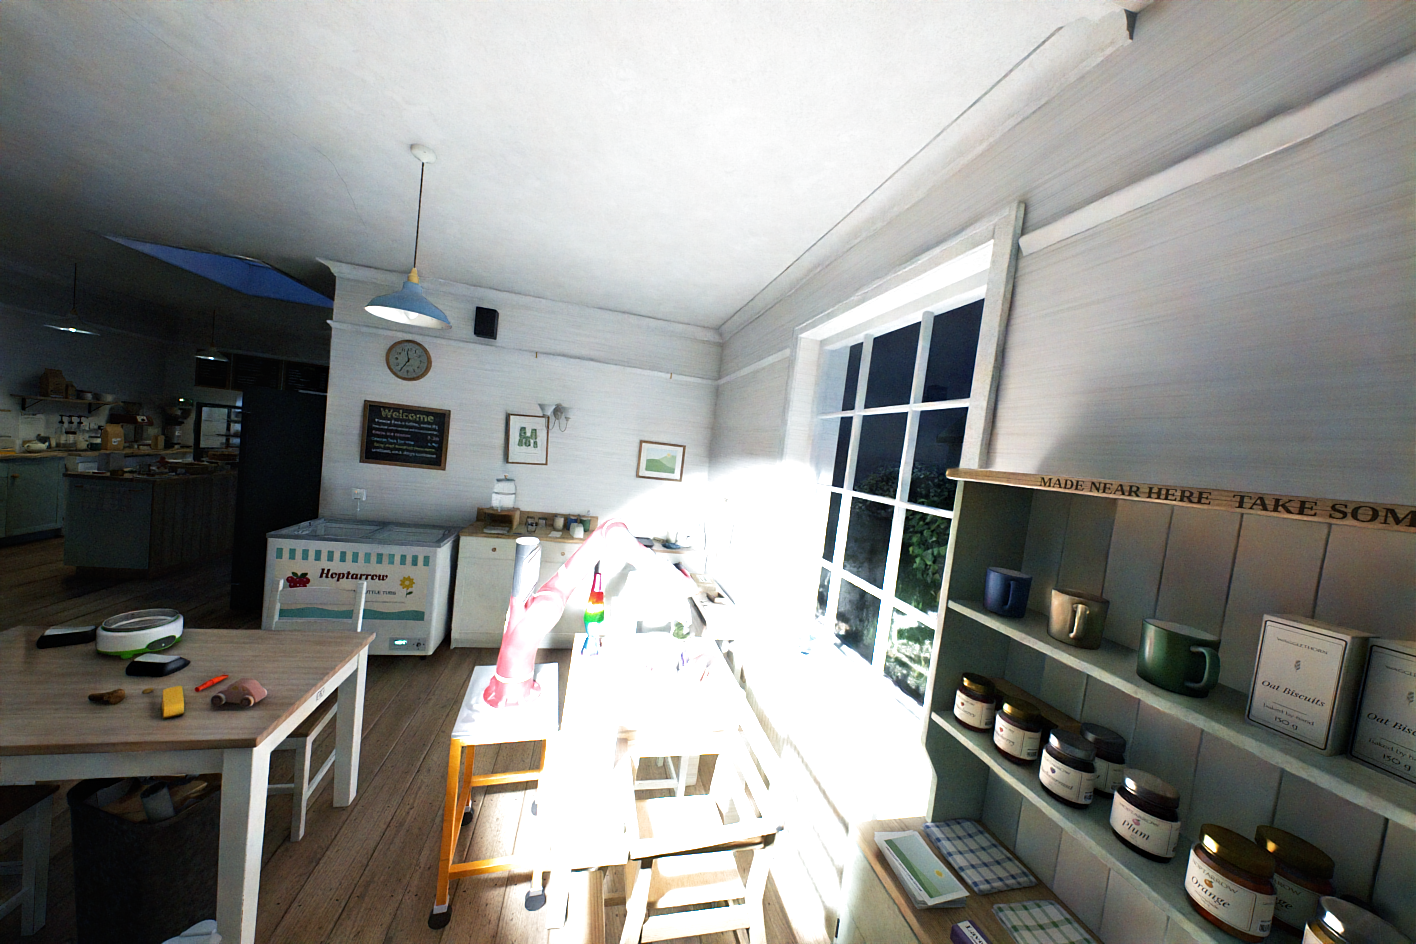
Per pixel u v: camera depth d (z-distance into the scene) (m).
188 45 1.374
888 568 1.702
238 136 1.826
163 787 1.244
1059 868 0.906
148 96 1.639
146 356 5.811
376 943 1.413
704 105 1.371
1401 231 0.596
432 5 1.145
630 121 1.477
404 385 3.470
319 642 1.782
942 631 1.018
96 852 1.257
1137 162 0.912
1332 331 0.644
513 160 1.769
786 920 1.631
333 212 2.437
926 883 0.880
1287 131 0.699
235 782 1.255
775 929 1.595
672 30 1.136
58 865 1.530
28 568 3.802
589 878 1.386
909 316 1.736
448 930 1.472
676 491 3.999
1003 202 1.221
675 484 3.992
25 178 2.465
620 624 3.568
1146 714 0.796
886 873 0.913
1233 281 0.752
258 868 1.334
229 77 1.492
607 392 3.804
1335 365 0.638
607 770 1.256
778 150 1.533
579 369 3.741
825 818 1.542
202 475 4.232
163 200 2.542
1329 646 0.528
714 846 1.079
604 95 1.378
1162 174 0.845
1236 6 0.785
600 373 3.780
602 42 1.194
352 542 2.894
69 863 1.540
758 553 2.671
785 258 2.351
